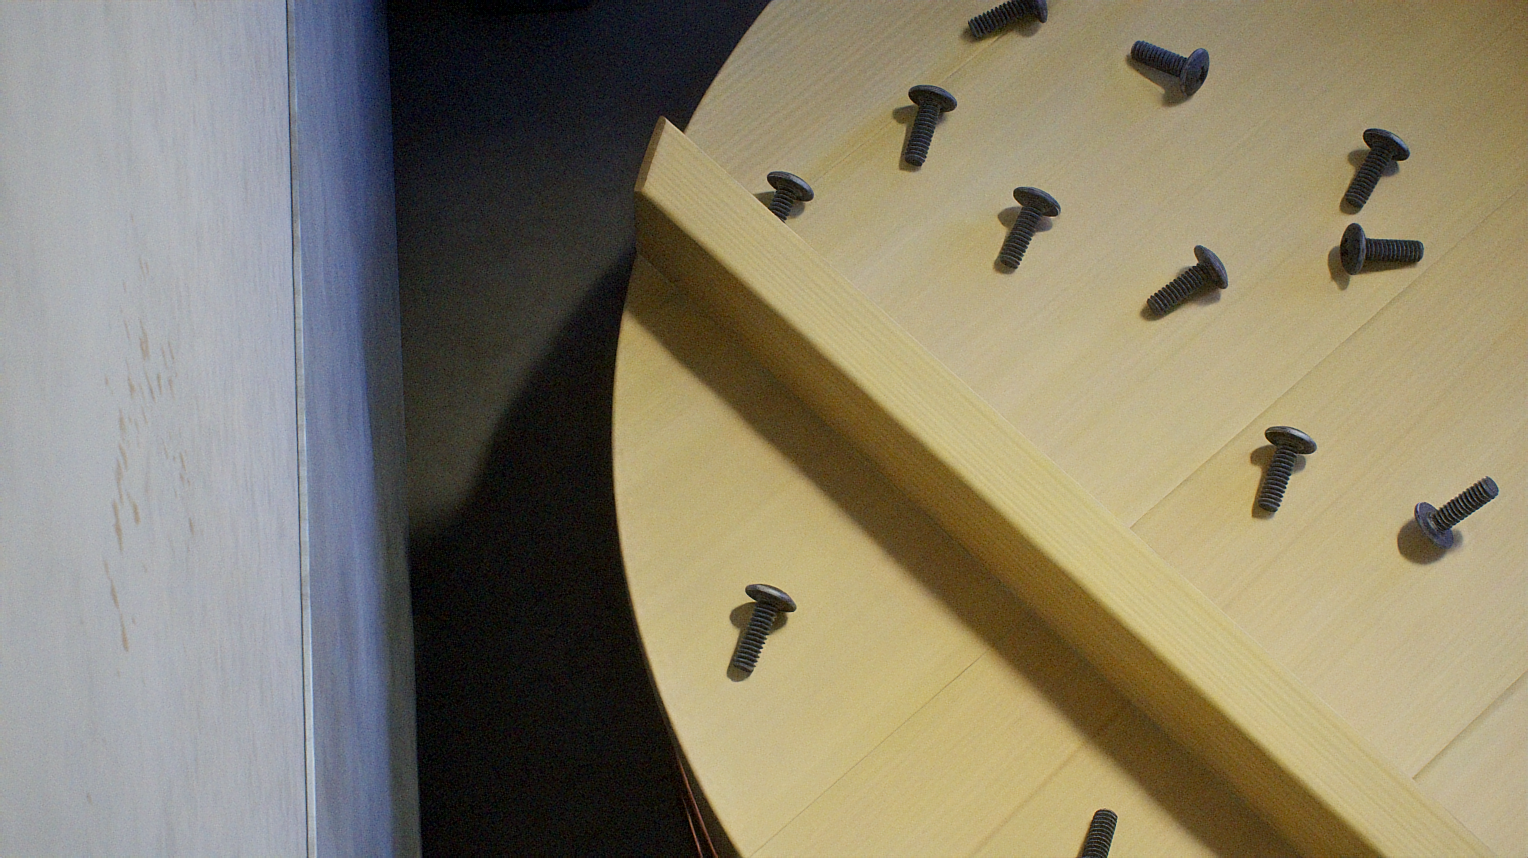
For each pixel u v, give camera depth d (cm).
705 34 114.1
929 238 93.6
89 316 44.4
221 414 58.5
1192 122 95.5
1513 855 84.3
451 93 113.0
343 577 78.8
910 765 85.7
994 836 84.7
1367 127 95.3
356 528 83.8
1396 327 92.0
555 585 103.7
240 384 61.9
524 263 109.6
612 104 112.7
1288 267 93.0
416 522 104.9
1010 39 96.9
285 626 66.6
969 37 97.0
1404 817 81.4
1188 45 96.8
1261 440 90.3
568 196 110.9
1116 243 93.5
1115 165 94.7
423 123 112.4
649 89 113.0
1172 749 85.8
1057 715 86.3
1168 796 85.2
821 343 88.1
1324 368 91.4
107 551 44.4
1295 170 94.6
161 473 50.2
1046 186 94.4
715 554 88.7
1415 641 87.3
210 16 61.7
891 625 87.7
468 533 104.7
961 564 88.5
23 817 36.9
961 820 84.9
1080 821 84.9
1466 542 88.7
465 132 112.2
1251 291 92.6
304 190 76.5
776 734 86.1
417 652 102.6
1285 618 87.7
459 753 101.0
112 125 47.9
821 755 85.8
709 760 85.8
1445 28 97.0
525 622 103.1
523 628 103.0
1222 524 89.1
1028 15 97.4
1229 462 90.0
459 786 100.4
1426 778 85.4
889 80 96.3
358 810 77.9
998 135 95.3
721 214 90.1
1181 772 85.5
